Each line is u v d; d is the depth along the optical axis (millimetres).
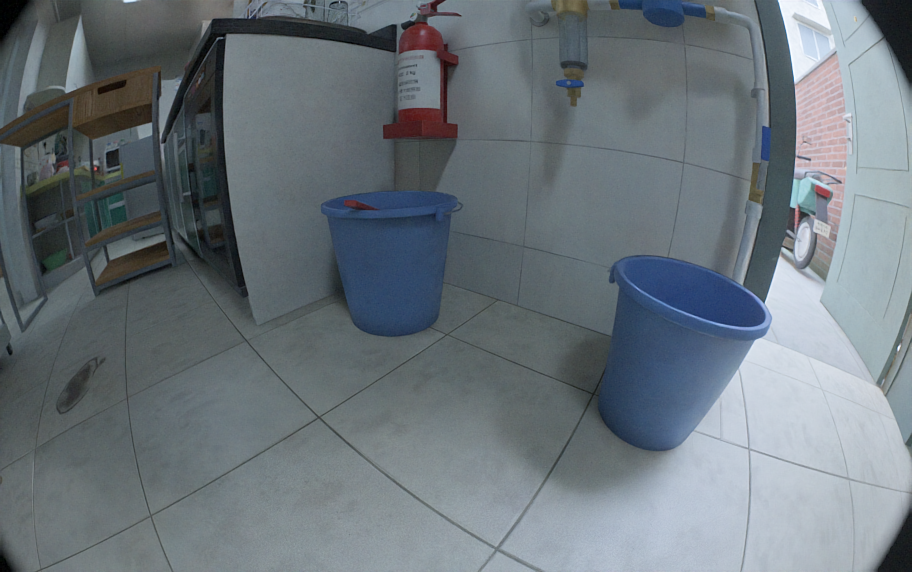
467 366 592
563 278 709
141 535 194
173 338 628
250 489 322
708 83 351
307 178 700
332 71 634
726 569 170
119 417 363
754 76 276
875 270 353
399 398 511
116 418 358
